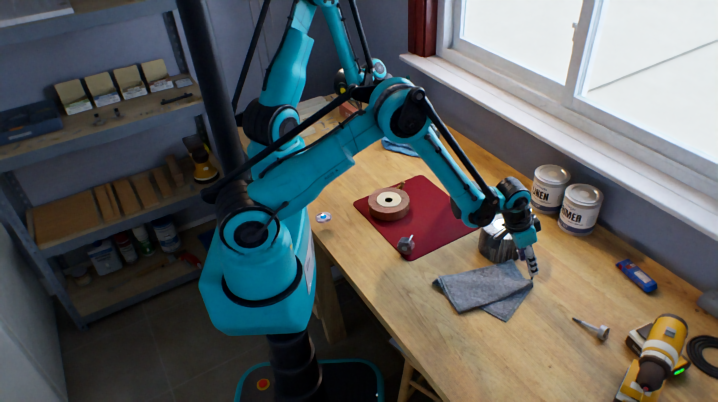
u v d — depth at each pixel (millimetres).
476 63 1943
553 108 1693
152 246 2676
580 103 1600
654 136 1423
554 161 1701
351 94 954
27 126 1939
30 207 2337
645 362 967
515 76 1846
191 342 2350
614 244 1512
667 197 1345
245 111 1219
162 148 2532
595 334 1269
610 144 1549
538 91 1772
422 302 1373
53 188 2355
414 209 1675
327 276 2168
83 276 2513
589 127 1594
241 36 2446
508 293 1363
